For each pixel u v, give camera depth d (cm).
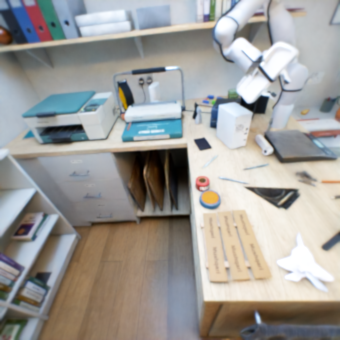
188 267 136.1
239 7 64.9
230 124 88.7
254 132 105.7
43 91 154.3
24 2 94.7
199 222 64.2
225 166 85.6
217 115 107.4
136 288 128.7
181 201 166.9
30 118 105.8
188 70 141.4
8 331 106.1
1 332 106.0
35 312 110.6
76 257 150.0
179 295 123.1
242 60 63.1
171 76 144.5
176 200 159.9
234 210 64.3
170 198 154.6
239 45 62.6
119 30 104.5
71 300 126.7
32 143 121.1
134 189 147.3
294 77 87.5
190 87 149.9
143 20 104.7
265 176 78.2
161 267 137.9
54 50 134.0
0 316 90.4
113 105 130.6
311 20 120.0
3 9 97.0
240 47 62.5
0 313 91.0
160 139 109.6
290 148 83.7
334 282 47.2
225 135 96.1
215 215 63.5
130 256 146.4
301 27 122.5
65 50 133.8
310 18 119.3
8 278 97.7
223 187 75.7
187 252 144.7
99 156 112.6
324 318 59.6
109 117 121.8
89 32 105.3
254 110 112.7
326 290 45.6
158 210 161.6
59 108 106.2
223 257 54.5
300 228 59.1
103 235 163.1
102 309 121.1
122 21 102.2
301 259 50.0
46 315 121.3
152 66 139.9
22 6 96.0
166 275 133.3
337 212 62.2
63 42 105.9
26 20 99.8
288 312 54.4
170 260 141.2
